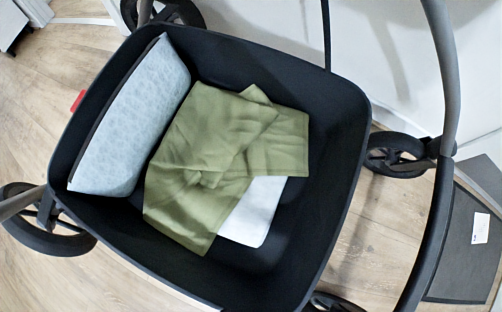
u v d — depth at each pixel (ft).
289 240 0.888
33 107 1.831
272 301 0.624
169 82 0.856
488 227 1.294
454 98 0.485
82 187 0.640
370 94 1.456
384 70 1.157
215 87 1.084
